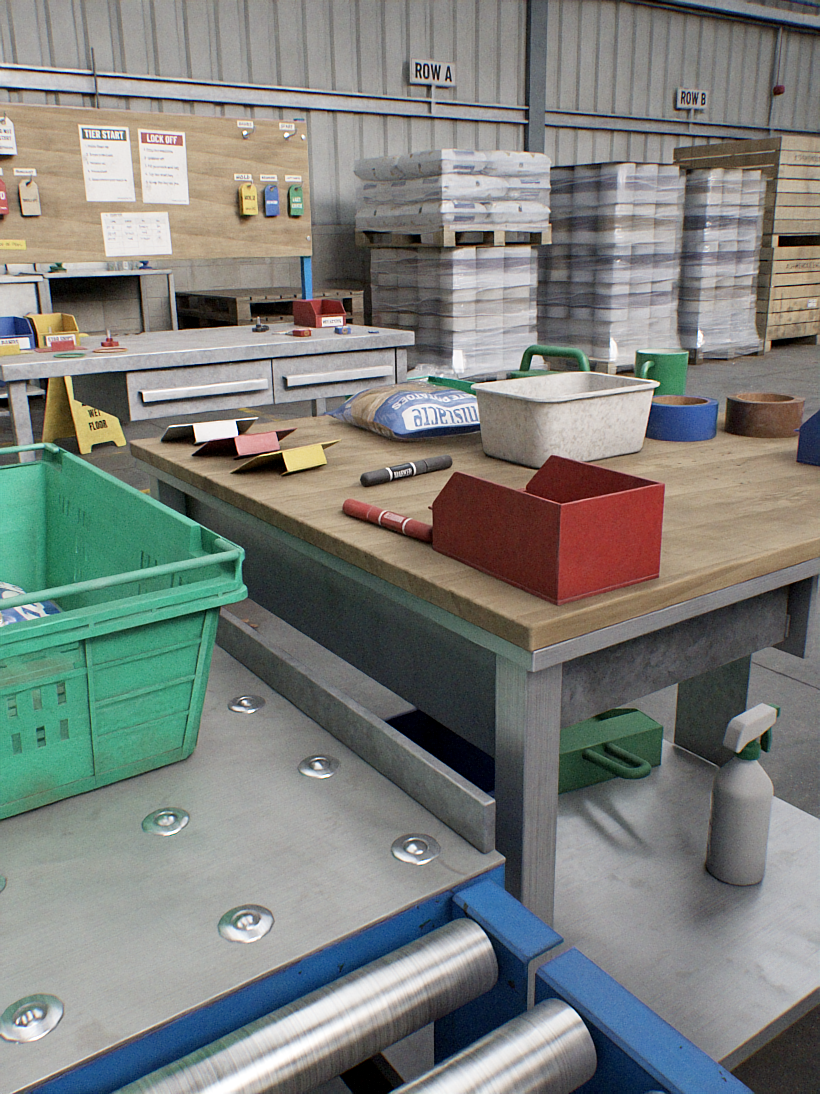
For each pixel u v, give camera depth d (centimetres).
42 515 126.5
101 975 62.2
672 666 94.5
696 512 96.4
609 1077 57.8
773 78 1080.9
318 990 60.1
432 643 90.8
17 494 124.8
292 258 789.5
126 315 722.7
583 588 73.5
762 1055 129.8
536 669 70.6
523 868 78.2
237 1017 61.8
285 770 85.9
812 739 210.6
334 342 276.7
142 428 580.0
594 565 73.6
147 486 440.7
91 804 81.2
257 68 741.6
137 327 729.6
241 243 314.8
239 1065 54.7
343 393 285.0
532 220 702.4
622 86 956.6
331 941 64.9
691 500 100.8
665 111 998.2
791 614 105.2
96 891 70.3
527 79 885.1
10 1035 57.3
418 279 713.7
